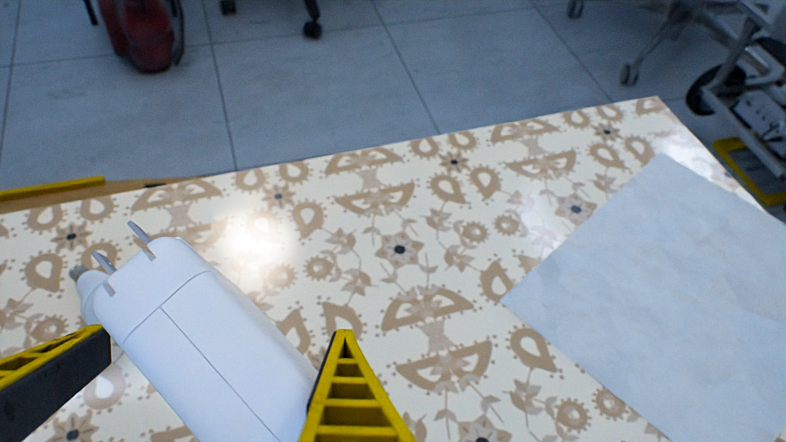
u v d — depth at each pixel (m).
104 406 0.441
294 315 0.499
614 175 0.628
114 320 0.150
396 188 0.597
